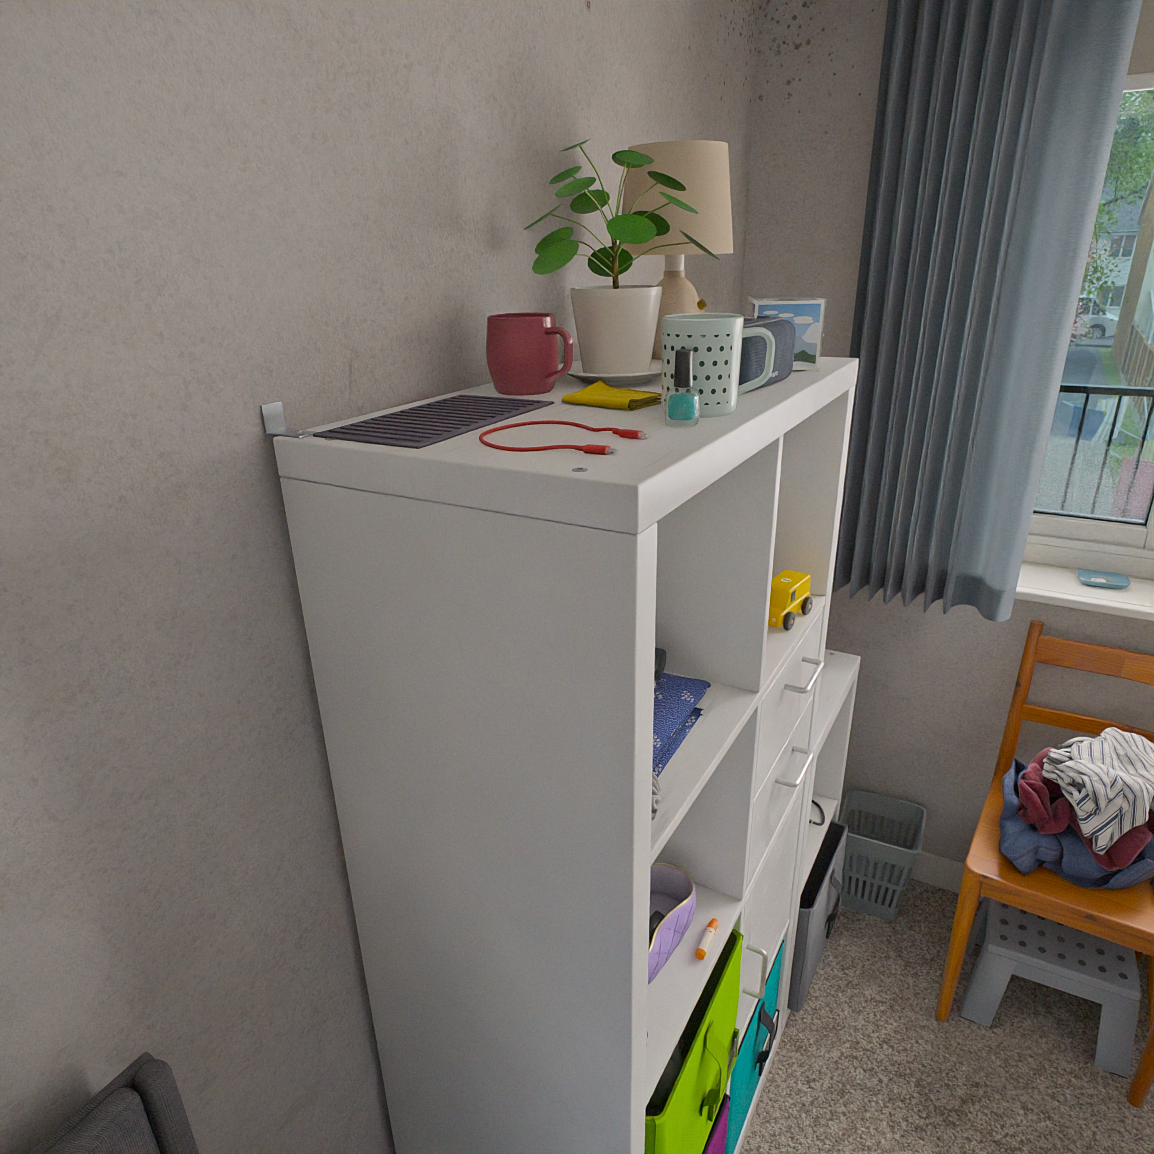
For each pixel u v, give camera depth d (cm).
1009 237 147.4
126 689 69.6
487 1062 95.8
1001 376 161.1
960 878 211.2
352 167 81.0
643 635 63.7
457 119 93.1
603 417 81.0
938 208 157.6
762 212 179.6
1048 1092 163.2
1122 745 155.4
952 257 159.3
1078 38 137.5
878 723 209.1
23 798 63.6
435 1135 109.3
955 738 200.0
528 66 102.9
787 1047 173.7
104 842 70.4
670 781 85.6
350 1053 107.3
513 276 108.1
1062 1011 180.2
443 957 92.6
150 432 67.4
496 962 87.5
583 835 73.4
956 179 151.0
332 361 83.2
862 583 188.8
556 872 77.1
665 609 104.6
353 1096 109.6
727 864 114.6
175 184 65.4
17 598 60.5
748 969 129.6
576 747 69.9
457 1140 106.6
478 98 95.7
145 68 61.8
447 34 89.3
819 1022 179.1
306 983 97.0
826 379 102.5
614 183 127.2
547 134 109.1
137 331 64.9
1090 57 135.3
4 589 59.6
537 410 85.4
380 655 79.1
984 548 175.0
